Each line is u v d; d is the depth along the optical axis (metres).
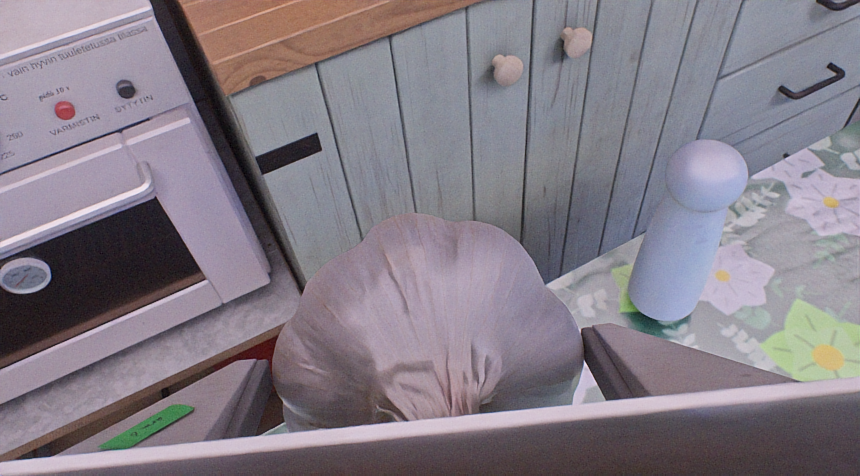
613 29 0.780
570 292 0.494
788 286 0.481
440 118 0.747
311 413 0.094
